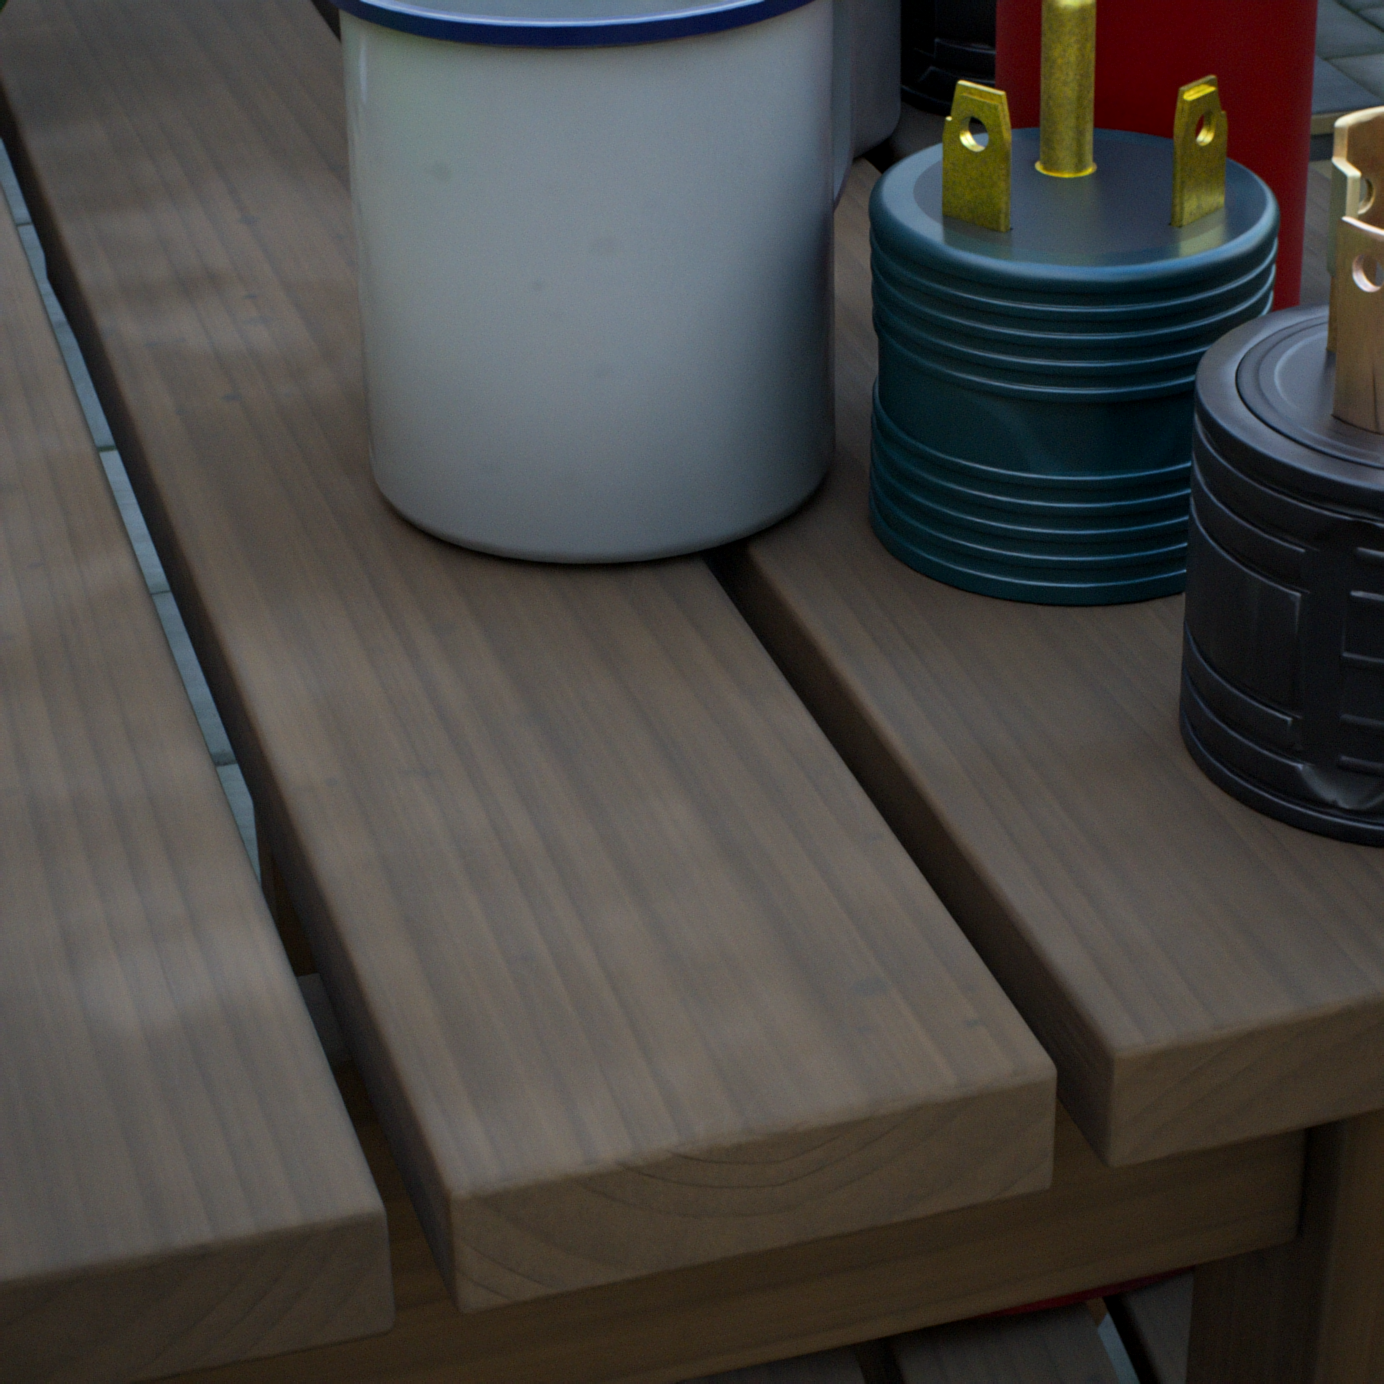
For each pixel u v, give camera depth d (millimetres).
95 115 730
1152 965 440
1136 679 505
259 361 612
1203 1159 517
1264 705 464
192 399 598
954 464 522
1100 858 463
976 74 708
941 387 519
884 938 447
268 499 563
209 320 629
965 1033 428
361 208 531
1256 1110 436
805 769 484
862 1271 506
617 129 501
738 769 485
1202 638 473
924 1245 507
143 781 485
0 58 766
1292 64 569
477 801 478
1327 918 448
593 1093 418
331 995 466
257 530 553
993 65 704
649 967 442
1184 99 505
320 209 676
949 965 441
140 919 454
